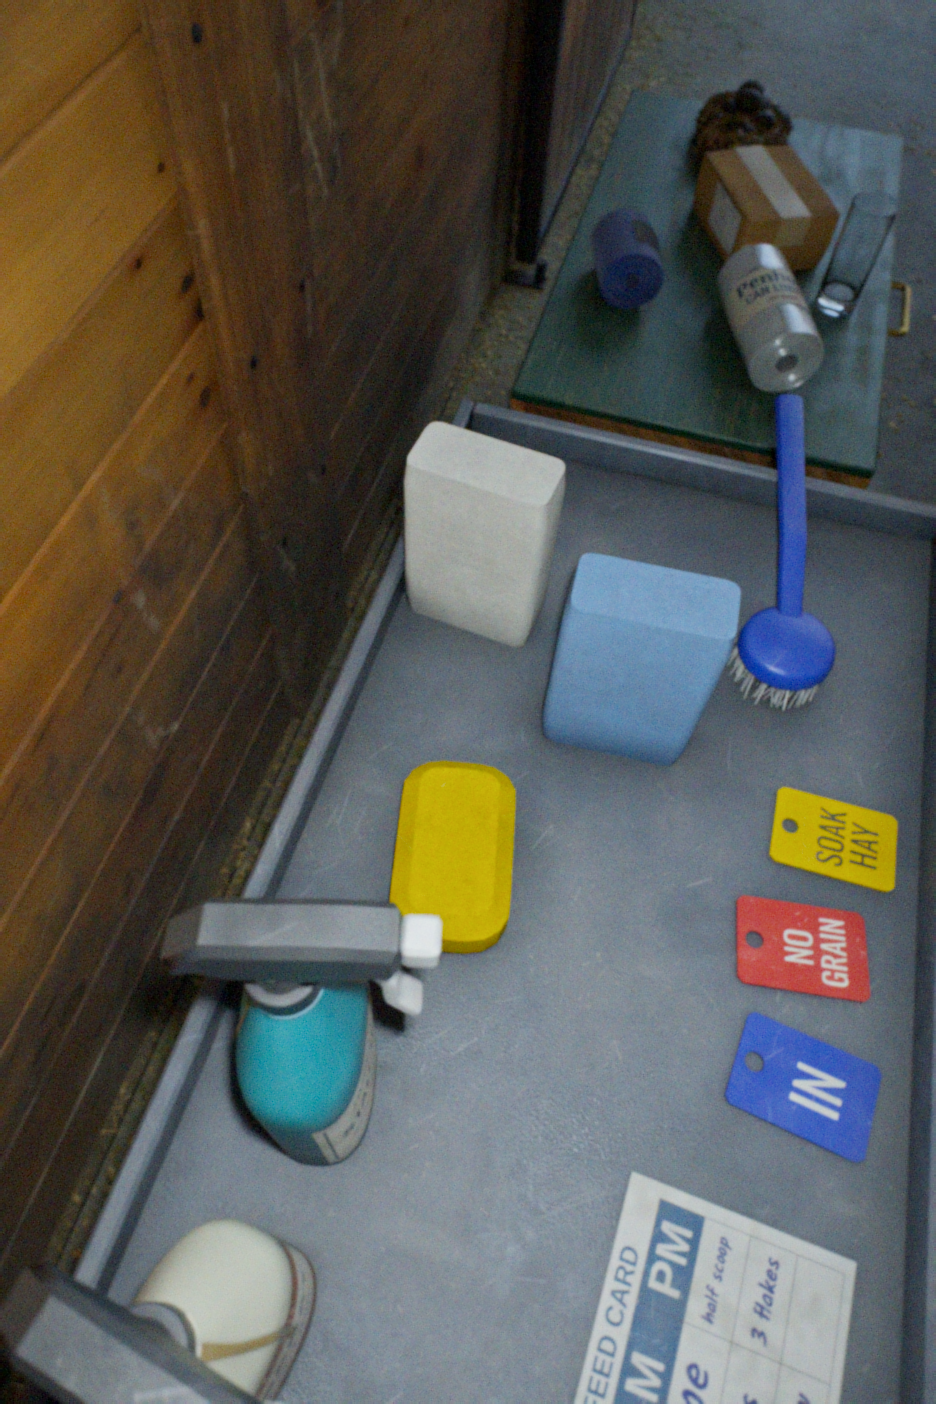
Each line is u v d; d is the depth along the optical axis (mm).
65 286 754
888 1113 598
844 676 776
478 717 744
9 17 626
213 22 823
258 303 1054
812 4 3251
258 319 1065
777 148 1517
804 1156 583
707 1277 546
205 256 928
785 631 734
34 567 814
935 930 631
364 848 682
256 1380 393
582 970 640
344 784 709
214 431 1079
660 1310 536
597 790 713
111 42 731
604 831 696
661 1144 584
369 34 1210
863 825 702
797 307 1286
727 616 598
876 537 860
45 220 711
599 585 608
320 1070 430
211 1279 376
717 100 1658
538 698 755
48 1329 287
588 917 660
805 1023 626
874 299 1462
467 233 1973
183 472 1032
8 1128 1038
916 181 2672
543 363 1357
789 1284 545
